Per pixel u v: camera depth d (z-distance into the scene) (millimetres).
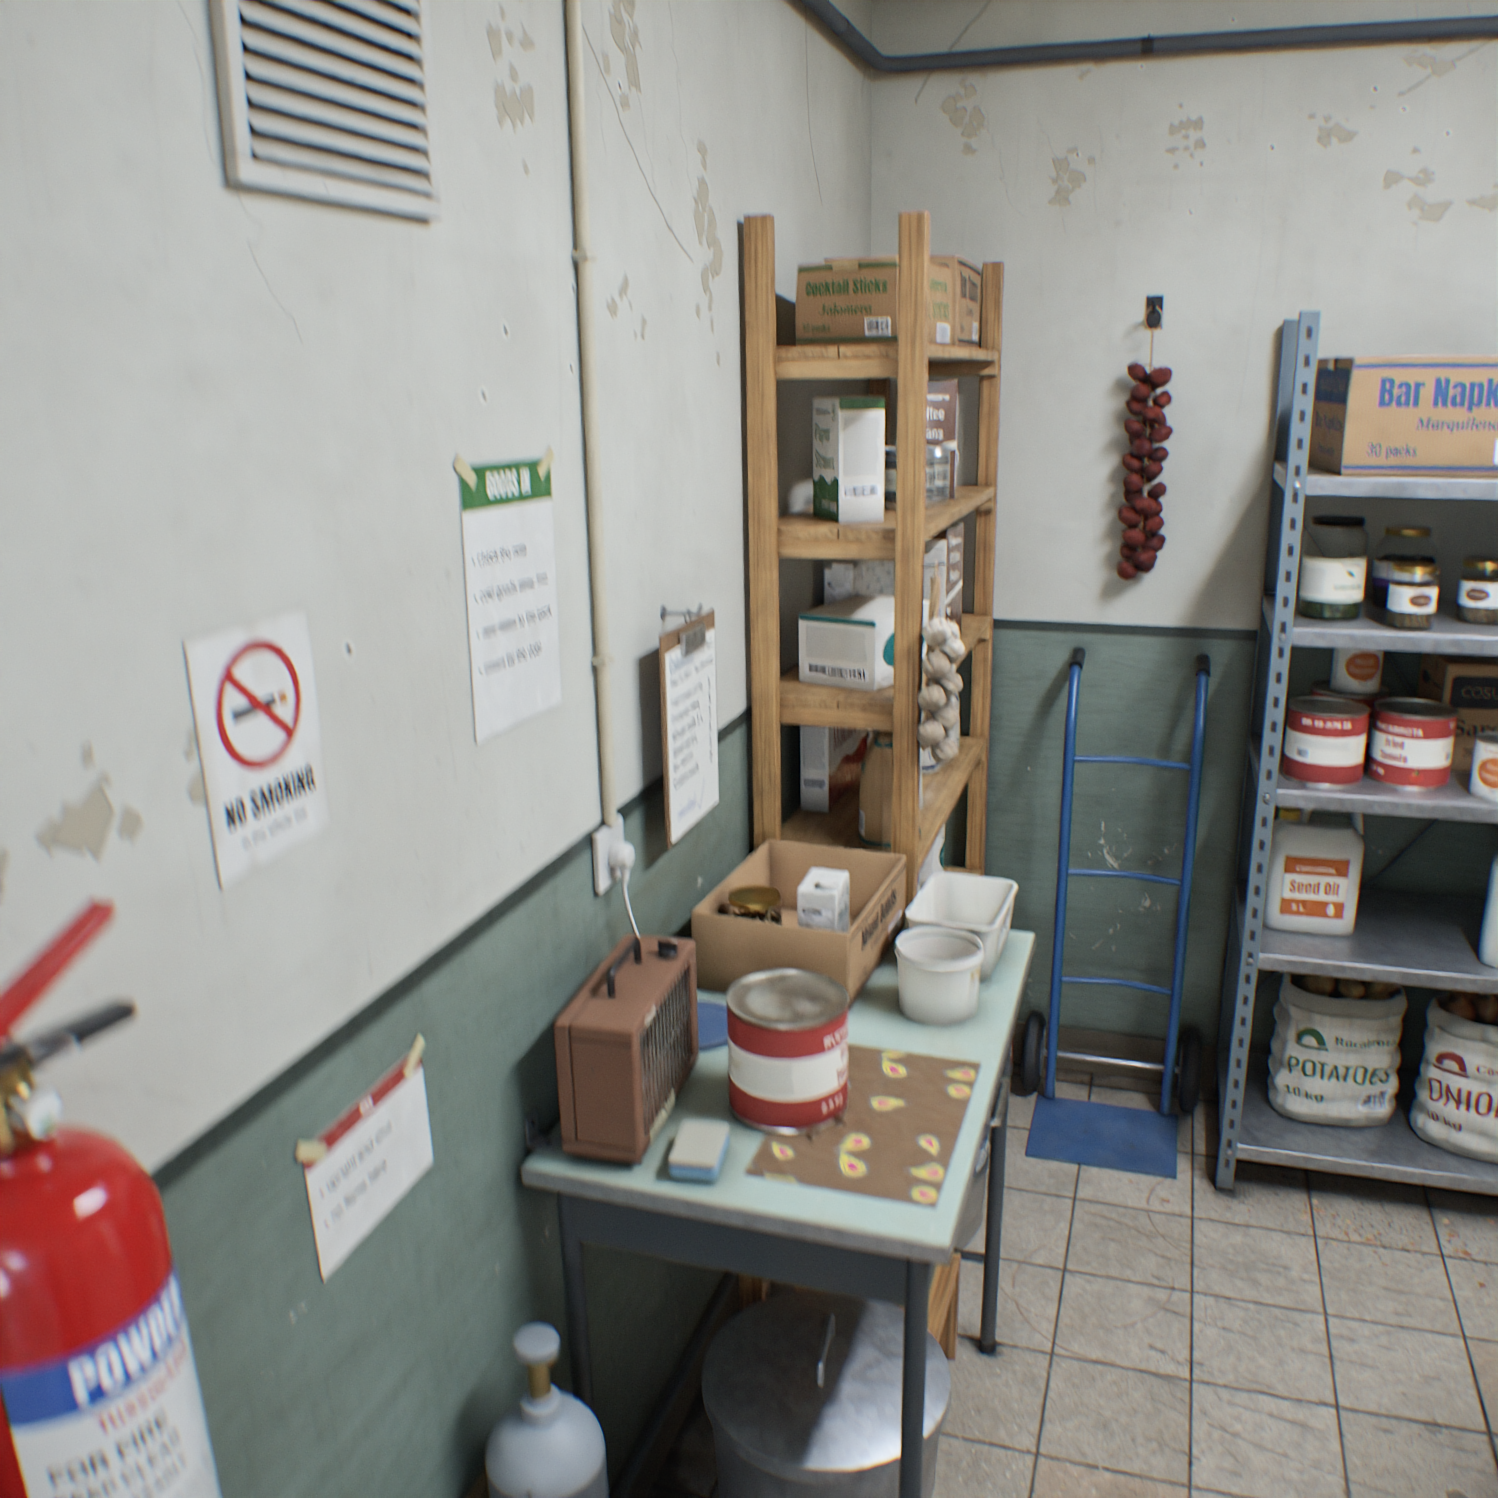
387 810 1259
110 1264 717
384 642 1234
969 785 3179
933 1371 1793
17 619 830
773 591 2241
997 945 2039
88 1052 913
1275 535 2854
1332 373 2479
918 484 2111
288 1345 1158
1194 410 2851
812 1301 1934
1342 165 2630
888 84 2865
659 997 1587
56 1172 726
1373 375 2338
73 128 838
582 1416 1485
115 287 885
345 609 1171
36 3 800
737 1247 1533
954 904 2191
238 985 1065
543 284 1483
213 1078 1043
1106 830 3170
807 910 1945
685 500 1964
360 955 1232
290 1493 1173
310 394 1099
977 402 2994
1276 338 2759
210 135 959
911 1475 1542
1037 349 2920
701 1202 1492
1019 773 3201
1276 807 3026
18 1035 853
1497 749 2454
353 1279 1253
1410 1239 2659
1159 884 3165
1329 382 2499
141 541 929
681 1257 1564
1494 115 2519
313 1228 1185
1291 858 2735
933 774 2857
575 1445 1450
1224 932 3145
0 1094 709
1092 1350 2384
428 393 1273
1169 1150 2989
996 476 2965
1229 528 2894
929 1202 1478
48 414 840
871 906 1996
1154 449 2850
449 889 1382
